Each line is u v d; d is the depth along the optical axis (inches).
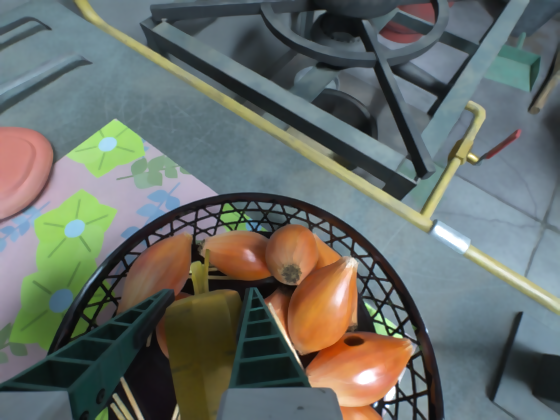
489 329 8.57
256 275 8.03
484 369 8.10
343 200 10.46
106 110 12.22
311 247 6.94
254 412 2.09
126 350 3.27
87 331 7.32
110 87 12.84
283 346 3.04
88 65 13.46
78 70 13.30
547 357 7.94
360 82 39.63
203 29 27.93
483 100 46.33
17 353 8.02
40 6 15.49
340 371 6.08
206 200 8.24
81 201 10.19
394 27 49.60
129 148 11.27
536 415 7.47
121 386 7.64
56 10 15.35
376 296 8.95
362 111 31.19
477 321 8.67
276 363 2.84
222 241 7.91
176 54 20.04
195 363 3.51
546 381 7.54
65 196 10.27
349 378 5.97
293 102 16.84
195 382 3.46
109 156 11.08
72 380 2.82
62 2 17.63
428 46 18.62
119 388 7.62
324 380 6.12
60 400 2.24
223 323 3.76
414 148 14.79
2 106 12.22
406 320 7.30
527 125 44.07
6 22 14.82
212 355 3.56
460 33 54.20
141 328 3.56
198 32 27.63
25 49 13.89
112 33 16.95
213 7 20.01
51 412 2.15
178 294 7.87
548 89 45.43
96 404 2.72
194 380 3.47
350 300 5.98
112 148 11.25
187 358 3.55
